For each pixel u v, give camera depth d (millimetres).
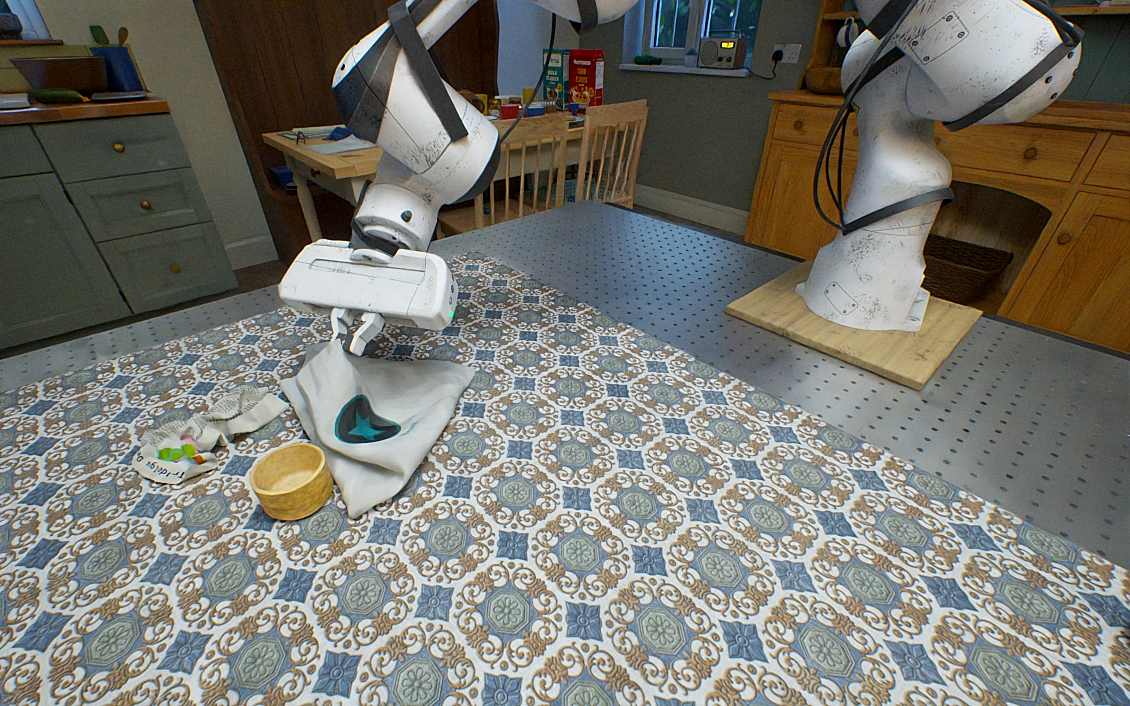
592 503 484
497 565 429
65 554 441
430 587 412
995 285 2317
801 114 2286
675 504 483
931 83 560
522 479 511
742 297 823
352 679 354
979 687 347
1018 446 547
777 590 408
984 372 665
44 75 1852
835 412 598
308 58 2590
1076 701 340
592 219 1212
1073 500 485
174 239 2116
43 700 344
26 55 2013
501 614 393
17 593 410
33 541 452
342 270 555
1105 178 1651
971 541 446
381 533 457
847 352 682
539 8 3375
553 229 1153
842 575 419
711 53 2965
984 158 1862
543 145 2188
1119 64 1811
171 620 391
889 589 408
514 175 2154
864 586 411
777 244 2610
